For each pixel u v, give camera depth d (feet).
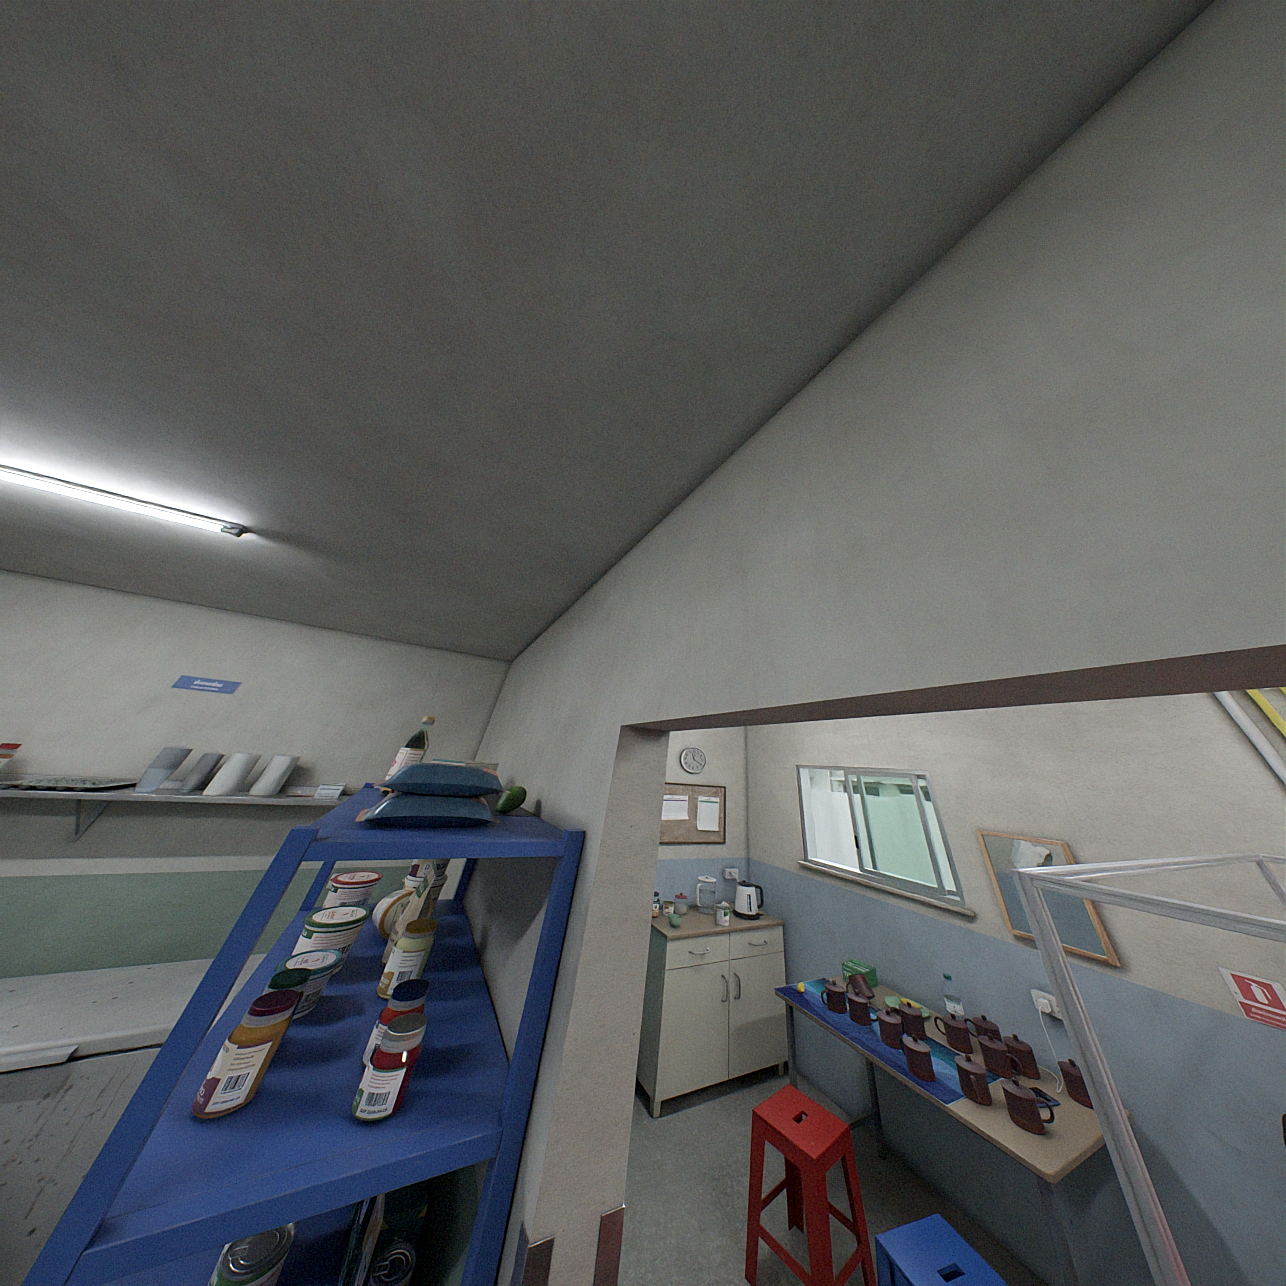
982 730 6.875
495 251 1.803
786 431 2.271
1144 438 0.853
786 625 1.597
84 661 6.195
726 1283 4.109
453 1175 2.090
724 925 7.759
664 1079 6.178
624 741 2.547
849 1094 6.422
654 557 3.406
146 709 6.268
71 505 4.216
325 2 1.230
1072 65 1.233
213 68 1.370
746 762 11.423
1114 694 0.950
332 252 1.856
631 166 1.514
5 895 4.940
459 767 2.583
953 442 1.267
